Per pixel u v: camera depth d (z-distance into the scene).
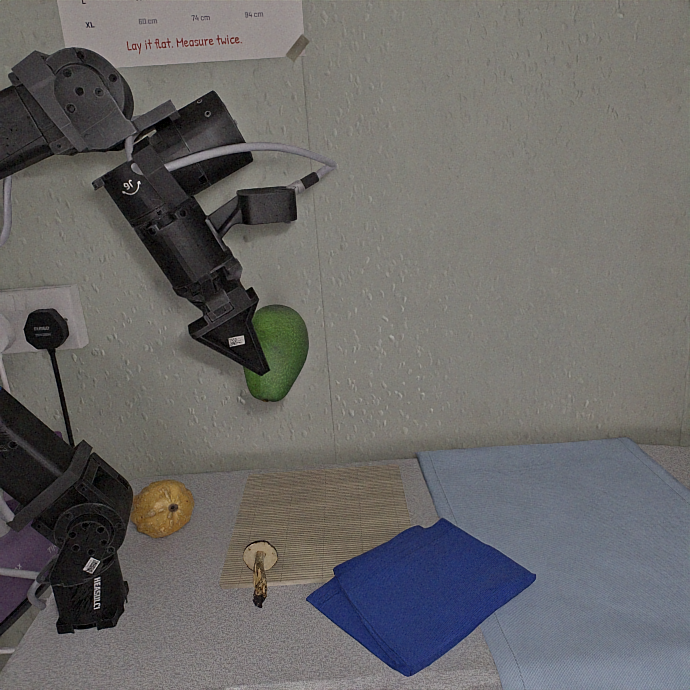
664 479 0.737
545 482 0.750
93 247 0.826
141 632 0.558
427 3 0.742
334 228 0.823
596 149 0.796
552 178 0.807
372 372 0.887
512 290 0.852
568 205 0.818
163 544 0.687
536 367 0.888
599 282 0.851
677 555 0.604
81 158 0.791
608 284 0.852
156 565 0.651
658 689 0.468
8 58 0.754
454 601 0.554
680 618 0.524
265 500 0.753
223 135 0.465
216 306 0.453
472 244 0.832
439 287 0.850
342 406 0.902
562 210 0.820
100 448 0.918
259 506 0.741
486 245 0.833
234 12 0.740
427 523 0.689
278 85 0.767
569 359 0.885
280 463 0.930
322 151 0.792
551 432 0.920
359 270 0.841
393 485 0.765
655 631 0.510
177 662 0.522
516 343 0.876
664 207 0.820
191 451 0.921
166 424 0.907
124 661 0.527
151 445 0.917
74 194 0.804
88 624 0.567
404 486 0.768
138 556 0.669
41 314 0.798
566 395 0.902
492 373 0.890
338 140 0.788
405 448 0.925
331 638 0.535
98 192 0.804
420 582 0.582
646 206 0.820
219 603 0.588
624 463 0.779
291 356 0.543
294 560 0.636
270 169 0.798
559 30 0.753
